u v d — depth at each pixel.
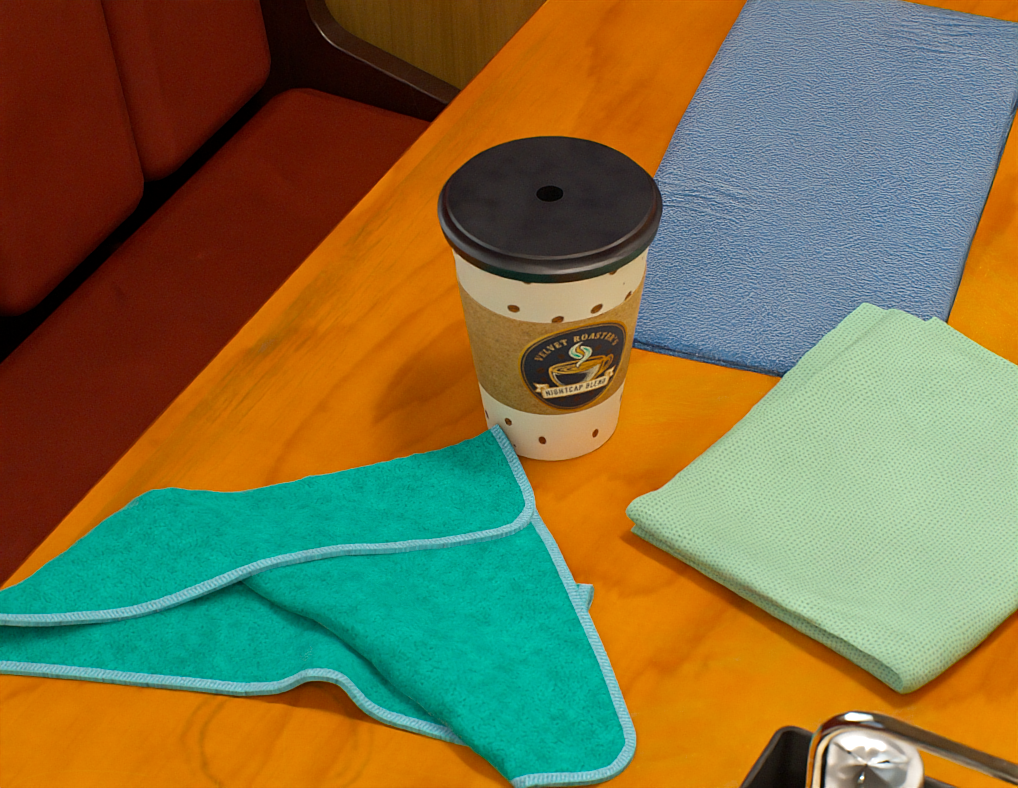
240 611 0.985
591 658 0.959
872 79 1.246
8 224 1.569
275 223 1.666
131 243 1.659
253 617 0.983
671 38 1.280
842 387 1.062
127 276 1.627
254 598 0.990
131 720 0.948
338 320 1.120
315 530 1.006
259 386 1.088
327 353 1.103
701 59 1.266
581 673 0.954
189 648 0.971
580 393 1.022
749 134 1.212
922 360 1.076
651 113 1.232
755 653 0.968
